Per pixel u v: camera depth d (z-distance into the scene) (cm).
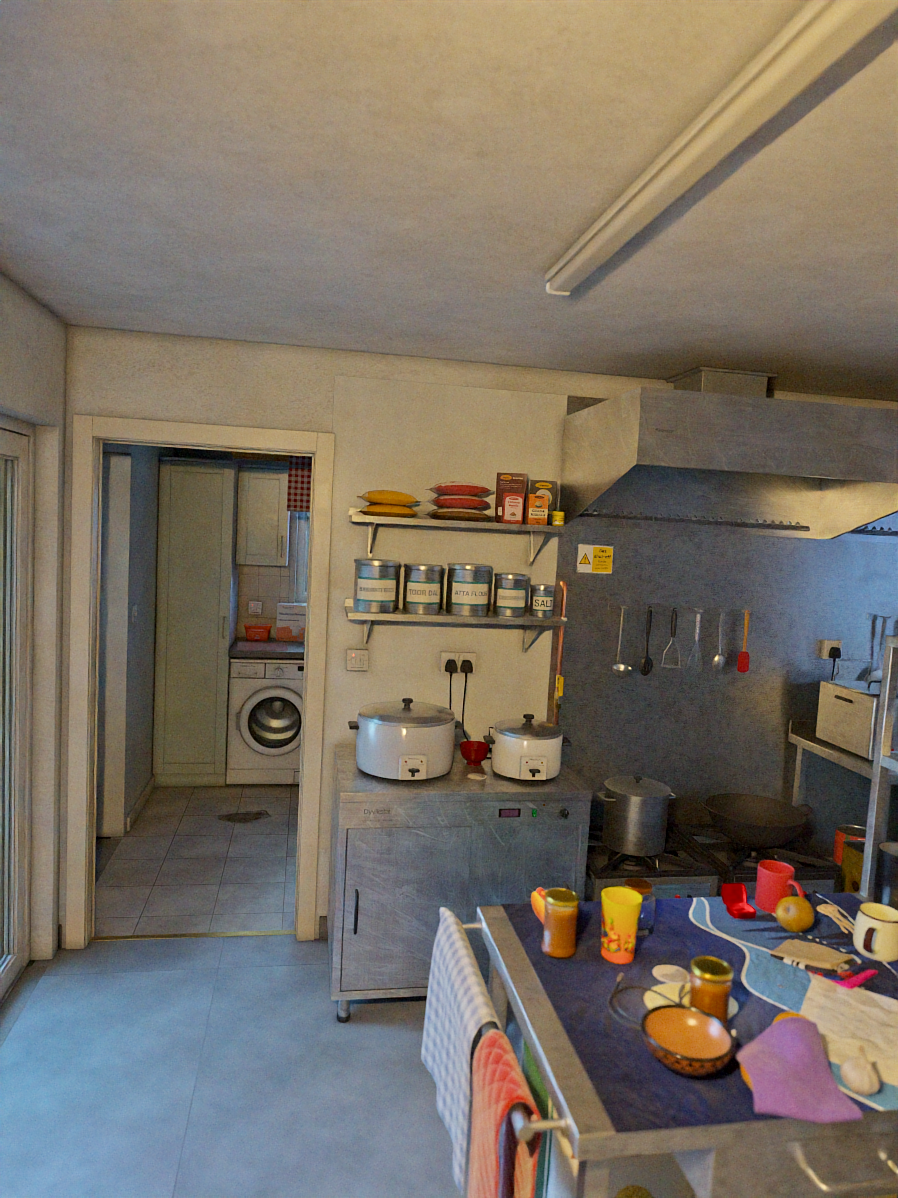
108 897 365.7
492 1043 134.0
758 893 189.1
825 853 379.6
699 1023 135.1
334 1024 282.5
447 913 179.2
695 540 353.4
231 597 516.6
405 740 283.2
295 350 316.5
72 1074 250.2
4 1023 272.8
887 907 173.3
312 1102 244.0
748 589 360.1
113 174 162.8
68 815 316.1
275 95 128.9
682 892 310.6
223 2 106.1
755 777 369.4
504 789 284.6
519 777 290.8
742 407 266.3
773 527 353.6
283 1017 284.9
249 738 518.3
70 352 302.3
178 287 242.5
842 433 273.5
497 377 331.6
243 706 518.2
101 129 143.6
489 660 341.9
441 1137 232.8
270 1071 256.7
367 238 191.9
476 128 136.1
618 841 322.2
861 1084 124.5
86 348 303.1
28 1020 275.3
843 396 358.6
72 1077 248.9
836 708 344.2
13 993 289.8
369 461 325.4
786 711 369.1
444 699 340.0
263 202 173.2
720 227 173.3
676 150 135.5
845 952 170.4
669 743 360.2
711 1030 133.4
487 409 331.9
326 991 302.1
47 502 297.7
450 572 318.4
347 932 278.7
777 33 106.2
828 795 377.0
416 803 278.4
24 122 142.5
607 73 117.7
